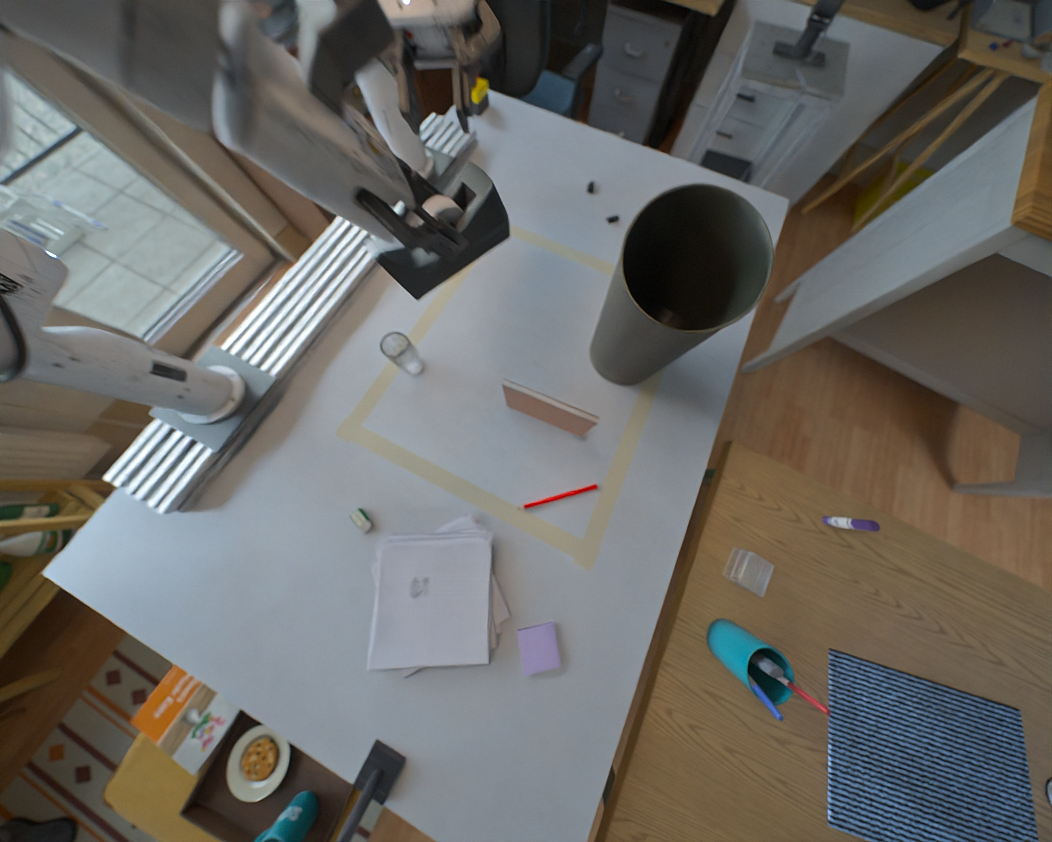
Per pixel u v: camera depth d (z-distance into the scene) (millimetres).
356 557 526
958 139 1565
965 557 570
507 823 431
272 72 156
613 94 1603
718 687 502
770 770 473
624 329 405
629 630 503
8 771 1000
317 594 508
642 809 456
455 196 299
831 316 1044
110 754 1015
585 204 773
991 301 960
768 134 1528
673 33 1321
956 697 502
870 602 544
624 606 513
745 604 539
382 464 573
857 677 507
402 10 254
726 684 504
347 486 560
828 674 511
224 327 1489
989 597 551
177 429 537
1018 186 670
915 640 528
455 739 457
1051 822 462
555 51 2006
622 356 475
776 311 1593
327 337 647
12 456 956
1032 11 1168
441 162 740
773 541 570
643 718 489
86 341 369
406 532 525
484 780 444
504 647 493
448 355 641
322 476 564
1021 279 884
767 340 1541
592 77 2034
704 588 545
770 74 1024
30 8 111
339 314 651
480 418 603
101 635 1114
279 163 172
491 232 314
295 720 459
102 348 381
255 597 505
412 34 273
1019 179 690
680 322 550
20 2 109
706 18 1356
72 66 898
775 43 1060
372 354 638
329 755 448
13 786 987
